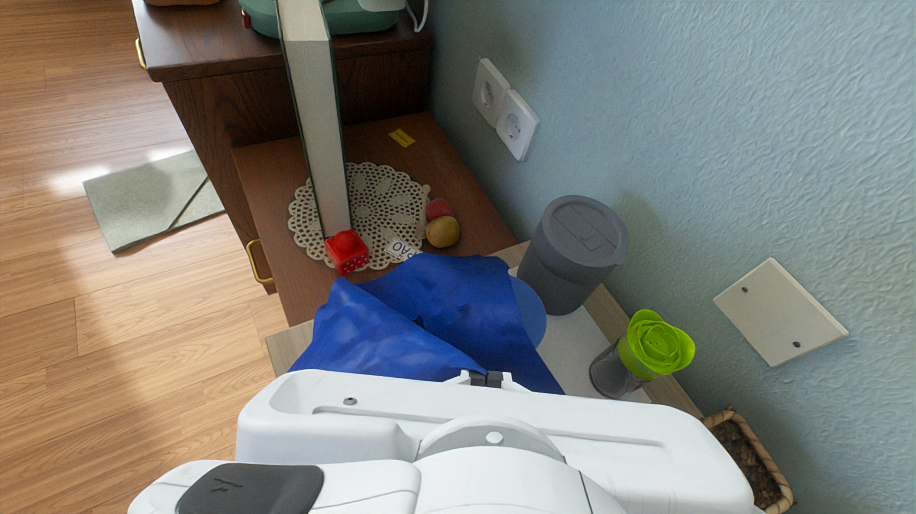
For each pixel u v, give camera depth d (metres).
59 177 1.362
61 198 1.320
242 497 0.094
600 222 0.426
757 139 0.343
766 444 0.426
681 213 0.428
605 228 0.423
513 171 0.684
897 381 0.310
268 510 0.091
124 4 1.941
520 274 0.477
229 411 1.060
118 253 1.249
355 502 0.090
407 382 0.200
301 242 0.613
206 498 0.093
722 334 0.431
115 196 1.336
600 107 0.479
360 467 0.103
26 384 1.019
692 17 0.357
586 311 0.502
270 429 0.137
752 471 0.384
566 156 0.557
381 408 0.173
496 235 0.682
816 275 0.336
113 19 1.866
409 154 0.755
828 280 0.330
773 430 0.414
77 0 1.899
